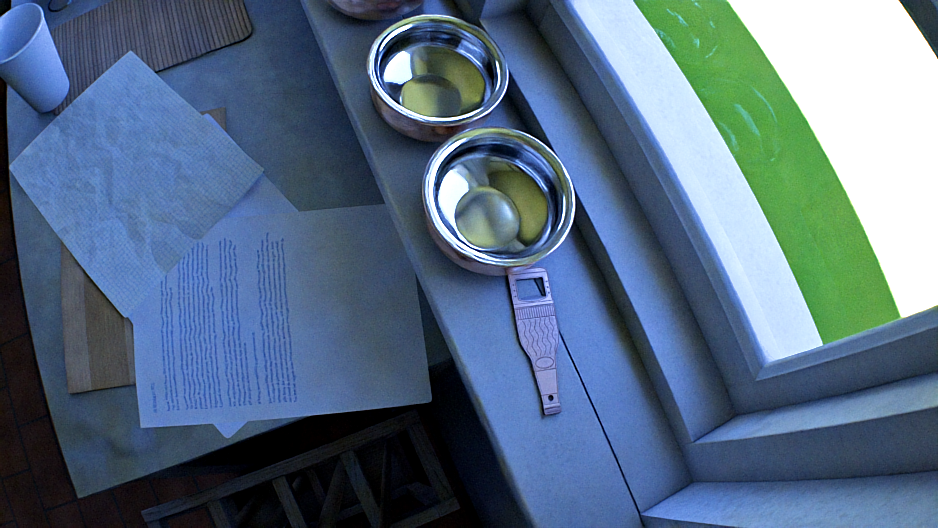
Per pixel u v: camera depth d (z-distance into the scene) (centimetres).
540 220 53.9
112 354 55.0
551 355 51.3
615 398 51.5
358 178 64.5
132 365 55.1
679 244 50.3
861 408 30.6
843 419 30.9
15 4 64.6
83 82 62.5
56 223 57.4
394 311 61.0
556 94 55.9
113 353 55.0
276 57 67.3
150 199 59.8
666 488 49.9
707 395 50.0
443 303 51.5
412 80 56.9
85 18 65.1
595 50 51.7
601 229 52.6
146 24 66.0
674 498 48.6
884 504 24.3
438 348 60.9
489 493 112.4
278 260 60.4
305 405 57.3
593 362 52.0
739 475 42.9
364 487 78.1
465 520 137.0
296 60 67.6
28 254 56.2
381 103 51.8
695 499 45.2
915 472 24.8
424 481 138.2
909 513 21.5
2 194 139.0
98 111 61.6
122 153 60.7
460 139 49.6
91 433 52.7
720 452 44.8
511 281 52.6
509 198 54.9
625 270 51.9
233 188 61.5
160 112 62.9
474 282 52.4
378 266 62.1
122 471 52.3
